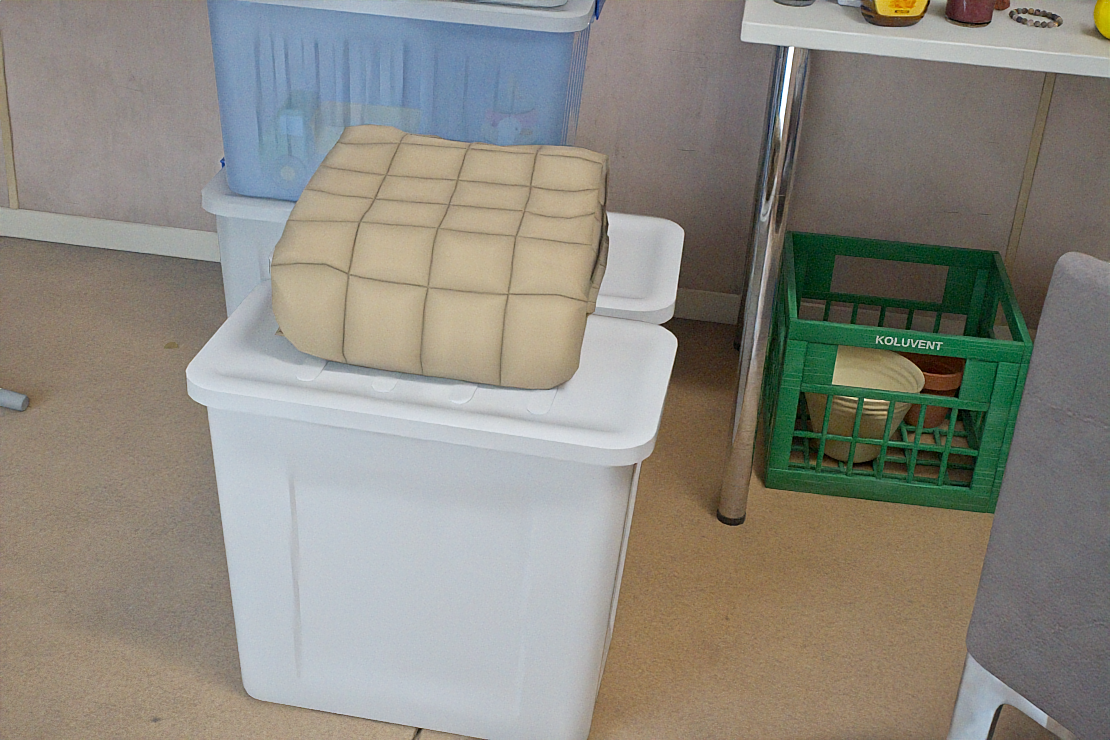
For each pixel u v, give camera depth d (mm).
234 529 1732
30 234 2971
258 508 1710
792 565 2181
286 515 1707
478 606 1728
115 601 2013
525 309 1618
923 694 1951
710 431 2497
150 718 1823
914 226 2717
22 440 2343
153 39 2764
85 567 2074
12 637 1937
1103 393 1327
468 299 1629
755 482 2369
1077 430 1358
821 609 2094
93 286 2819
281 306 1644
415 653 1779
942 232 2715
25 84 2839
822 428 2303
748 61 2628
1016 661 1480
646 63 2654
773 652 2006
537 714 1786
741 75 2640
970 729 1567
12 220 2963
